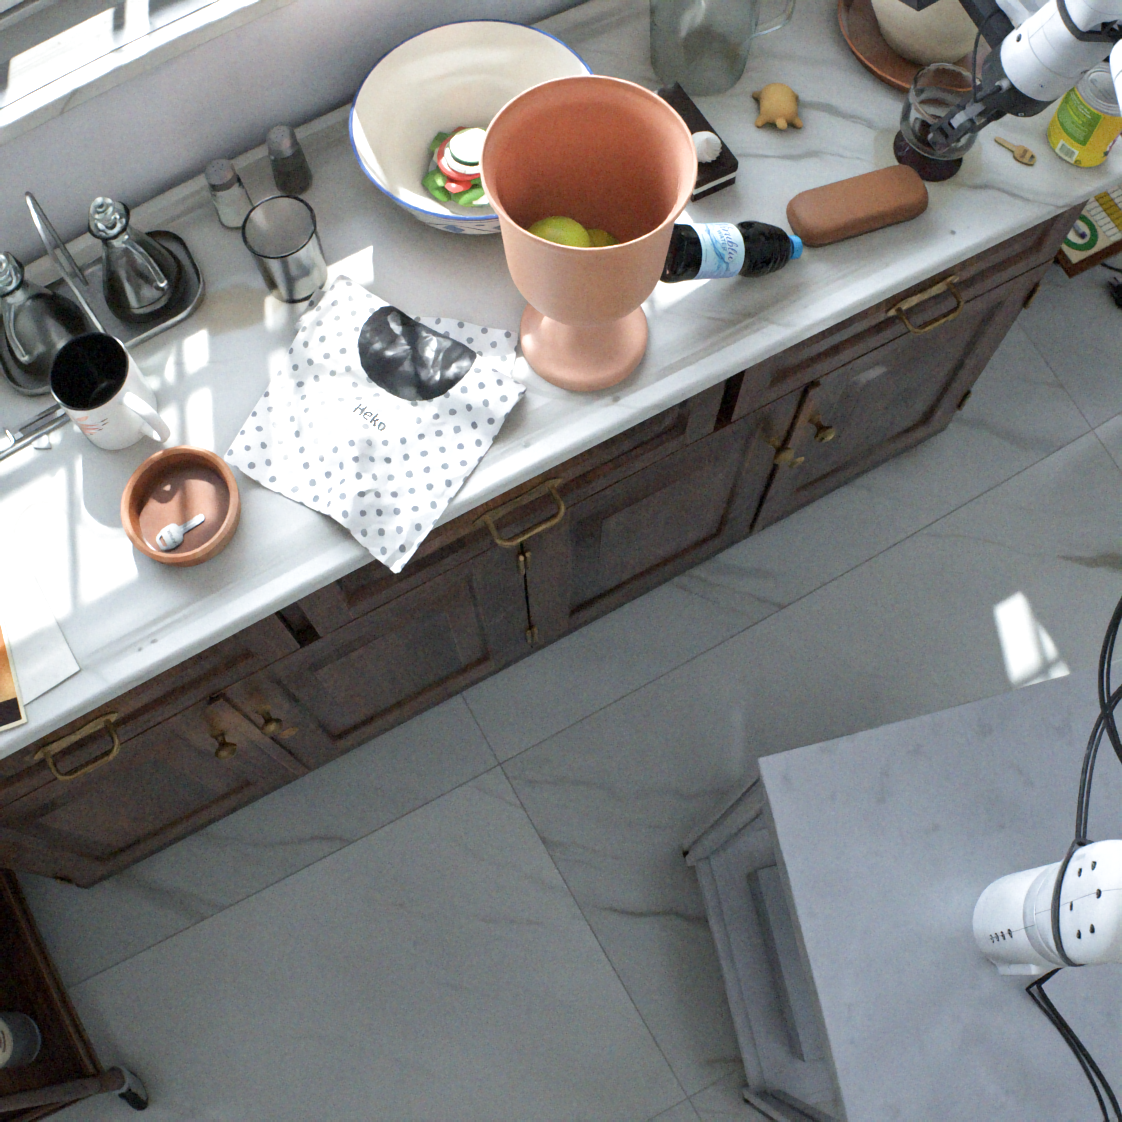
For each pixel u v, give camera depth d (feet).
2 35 3.733
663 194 3.540
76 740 4.301
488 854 6.583
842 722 6.777
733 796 4.583
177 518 3.962
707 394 4.476
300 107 4.433
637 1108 6.189
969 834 3.895
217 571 3.944
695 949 6.431
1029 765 3.958
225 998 6.352
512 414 4.094
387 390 4.096
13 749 3.830
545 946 6.441
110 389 4.109
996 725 3.998
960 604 6.966
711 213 4.316
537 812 6.647
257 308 4.216
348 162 4.387
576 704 6.815
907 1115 3.637
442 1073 6.246
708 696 6.824
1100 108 4.086
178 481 3.998
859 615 6.951
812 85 4.487
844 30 4.469
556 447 4.060
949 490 7.164
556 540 5.071
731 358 4.151
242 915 6.483
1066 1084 3.651
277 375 4.123
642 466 4.812
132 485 3.916
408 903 6.507
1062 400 7.335
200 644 3.897
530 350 4.103
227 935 6.451
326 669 5.030
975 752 3.973
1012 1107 3.635
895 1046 3.703
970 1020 3.721
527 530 4.448
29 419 4.099
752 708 6.803
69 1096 5.211
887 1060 3.690
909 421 6.329
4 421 4.104
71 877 5.824
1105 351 7.435
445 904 6.506
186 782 5.416
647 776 6.700
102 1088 5.635
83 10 3.752
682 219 4.308
